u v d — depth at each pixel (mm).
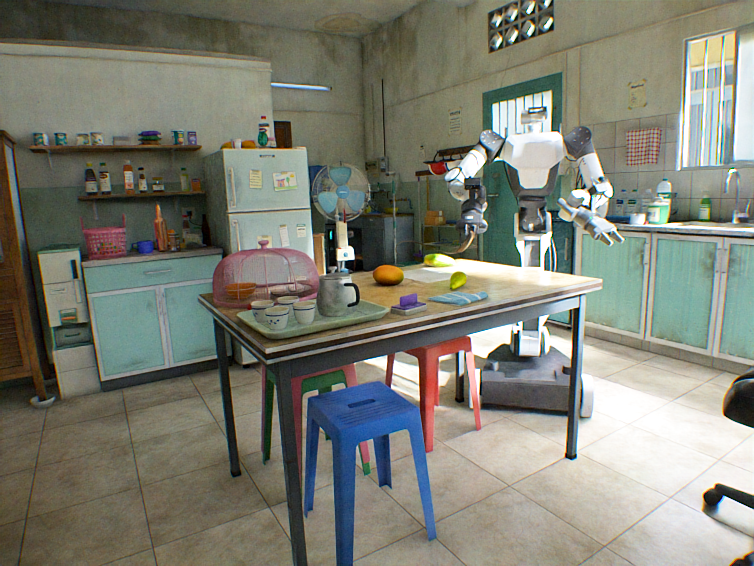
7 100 2651
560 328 3690
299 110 6248
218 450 2076
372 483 1797
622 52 3468
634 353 3053
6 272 2394
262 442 1935
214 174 2988
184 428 2289
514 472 1823
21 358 2484
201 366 3046
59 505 1690
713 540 1381
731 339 2595
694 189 3168
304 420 2339
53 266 2560
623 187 3618
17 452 2073
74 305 2642
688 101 3172
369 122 6674
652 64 3291
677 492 1629
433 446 2047
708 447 1897
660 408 2273
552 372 2316
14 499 1722
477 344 3394
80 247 2857
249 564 1400
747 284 2490
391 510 1634
